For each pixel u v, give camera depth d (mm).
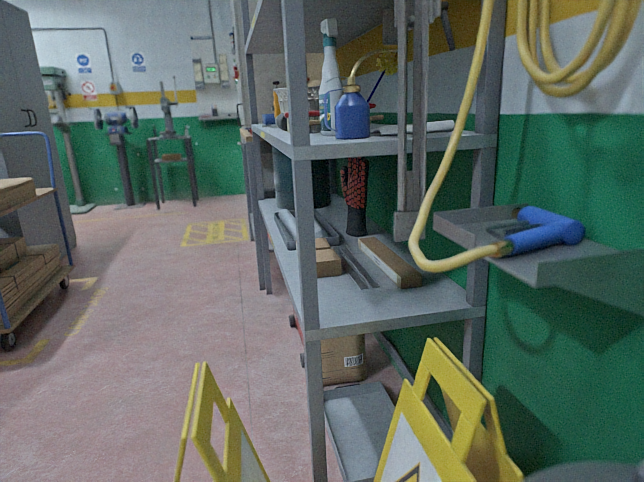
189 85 5253
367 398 1621
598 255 575
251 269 3003
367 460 1339
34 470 1365
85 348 2075
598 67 604
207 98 5321
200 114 5363
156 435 1489
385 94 1592
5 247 2326
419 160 917
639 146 624
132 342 2109
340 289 1188
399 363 1690
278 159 2098
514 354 973
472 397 695
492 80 907
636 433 679
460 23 1052
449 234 785
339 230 1754
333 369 1677
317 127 1257
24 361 1986
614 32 572
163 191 5353
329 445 1409
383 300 1109
